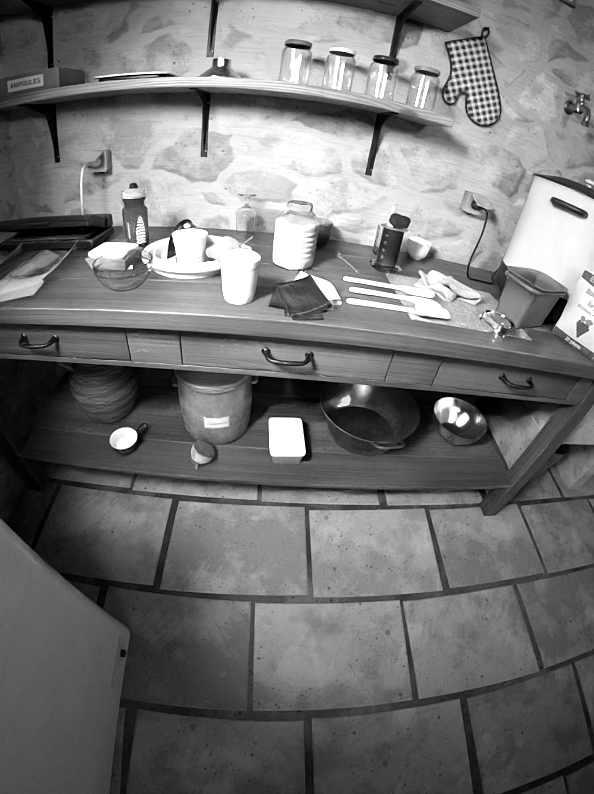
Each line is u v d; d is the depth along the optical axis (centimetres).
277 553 119.5
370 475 121.6
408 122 89.7
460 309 88.5
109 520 116.6
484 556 127.0
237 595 106.3
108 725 60.8
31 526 106.5
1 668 31.8
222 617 99.6
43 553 100.7
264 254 97.2
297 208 80.4
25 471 108.3
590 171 94.3
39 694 38.7
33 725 34.6
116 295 70.2
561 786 59.6
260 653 92.9
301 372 84.2
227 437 120.3
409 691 87.7
